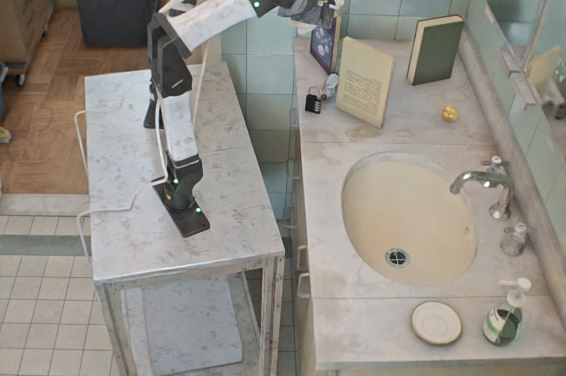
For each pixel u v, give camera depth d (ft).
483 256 4.575
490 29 5.717
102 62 10.801
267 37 6.549
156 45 4.072
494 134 5.447
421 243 5.331
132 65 10.768
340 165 5.177
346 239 4.634
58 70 10.600
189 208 4.973
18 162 9.013
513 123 5.217
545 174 4.625
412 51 5.841
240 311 6.861
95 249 4.702
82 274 7.703
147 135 5.613
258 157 7.694
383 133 5.481
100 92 6.017
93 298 7.473
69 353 6.942
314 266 4.451
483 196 5.002
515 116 5.176
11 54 9.855
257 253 4.747
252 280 7.763
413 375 4.143
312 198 4.906
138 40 11.019
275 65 6.792
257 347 6.563
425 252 5.265
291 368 6.955
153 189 5.158
